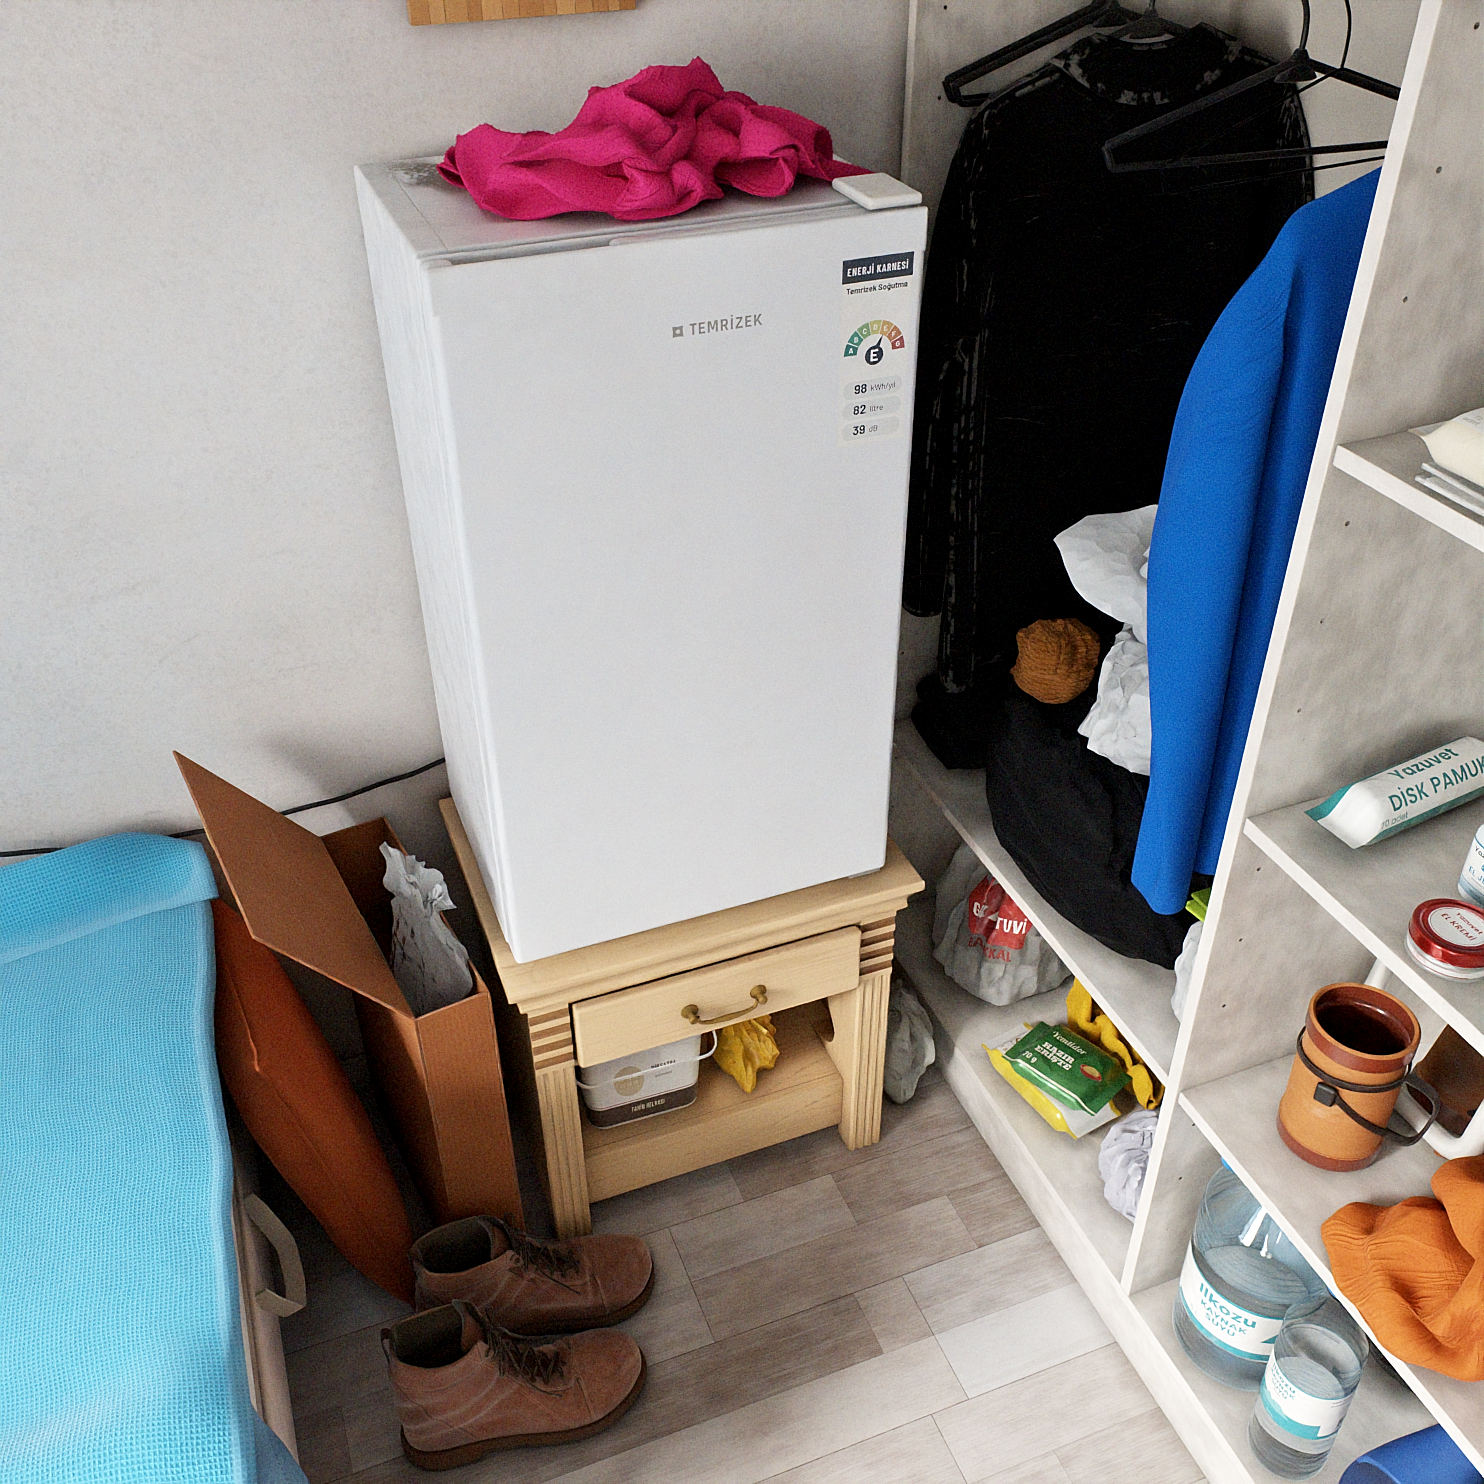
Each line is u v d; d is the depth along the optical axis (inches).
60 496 64.40
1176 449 53.38
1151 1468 70.03
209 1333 52.45
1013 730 72.41
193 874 72.46
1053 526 76.48
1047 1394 73.11
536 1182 83.87
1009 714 74.20
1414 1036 57.59
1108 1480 69.58
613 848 65.50
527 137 54.21
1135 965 70.66
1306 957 62.23
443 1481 69.88
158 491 65.83
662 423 55.05
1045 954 86.35
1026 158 64.82
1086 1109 79.47
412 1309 77.35
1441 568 51.87
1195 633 54.68
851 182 55.44
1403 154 41.67
